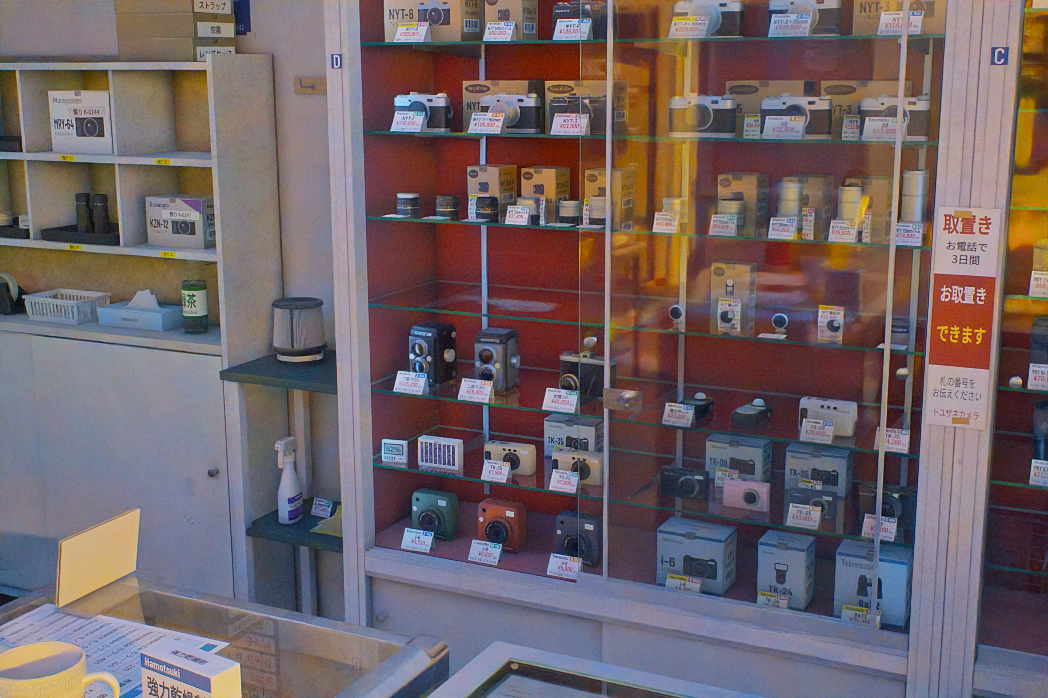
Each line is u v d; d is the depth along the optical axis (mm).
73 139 3621
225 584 3601
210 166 3360
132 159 3470
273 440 3657
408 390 3044
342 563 3731
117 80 3477
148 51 3414
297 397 3624
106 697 1501
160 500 3650
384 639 1644
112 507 3737
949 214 2370
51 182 3734
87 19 3770
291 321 3377
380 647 1646
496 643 1629
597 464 2932
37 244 3679
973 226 2356
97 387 3675
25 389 3825
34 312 3812
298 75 3488
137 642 1643
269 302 3585
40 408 3790
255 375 3309
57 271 3994
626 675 1543
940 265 2394
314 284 3592
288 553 3769
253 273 3512
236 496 3430
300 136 3521
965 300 2386
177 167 3711
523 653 1601
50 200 3737
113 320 3726
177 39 3362
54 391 3752
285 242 3609
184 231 3522
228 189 3391
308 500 3666
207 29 3384
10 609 1744
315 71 3462
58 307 3763
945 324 2409
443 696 1494
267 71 3490
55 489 3825
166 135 3660
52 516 3852
